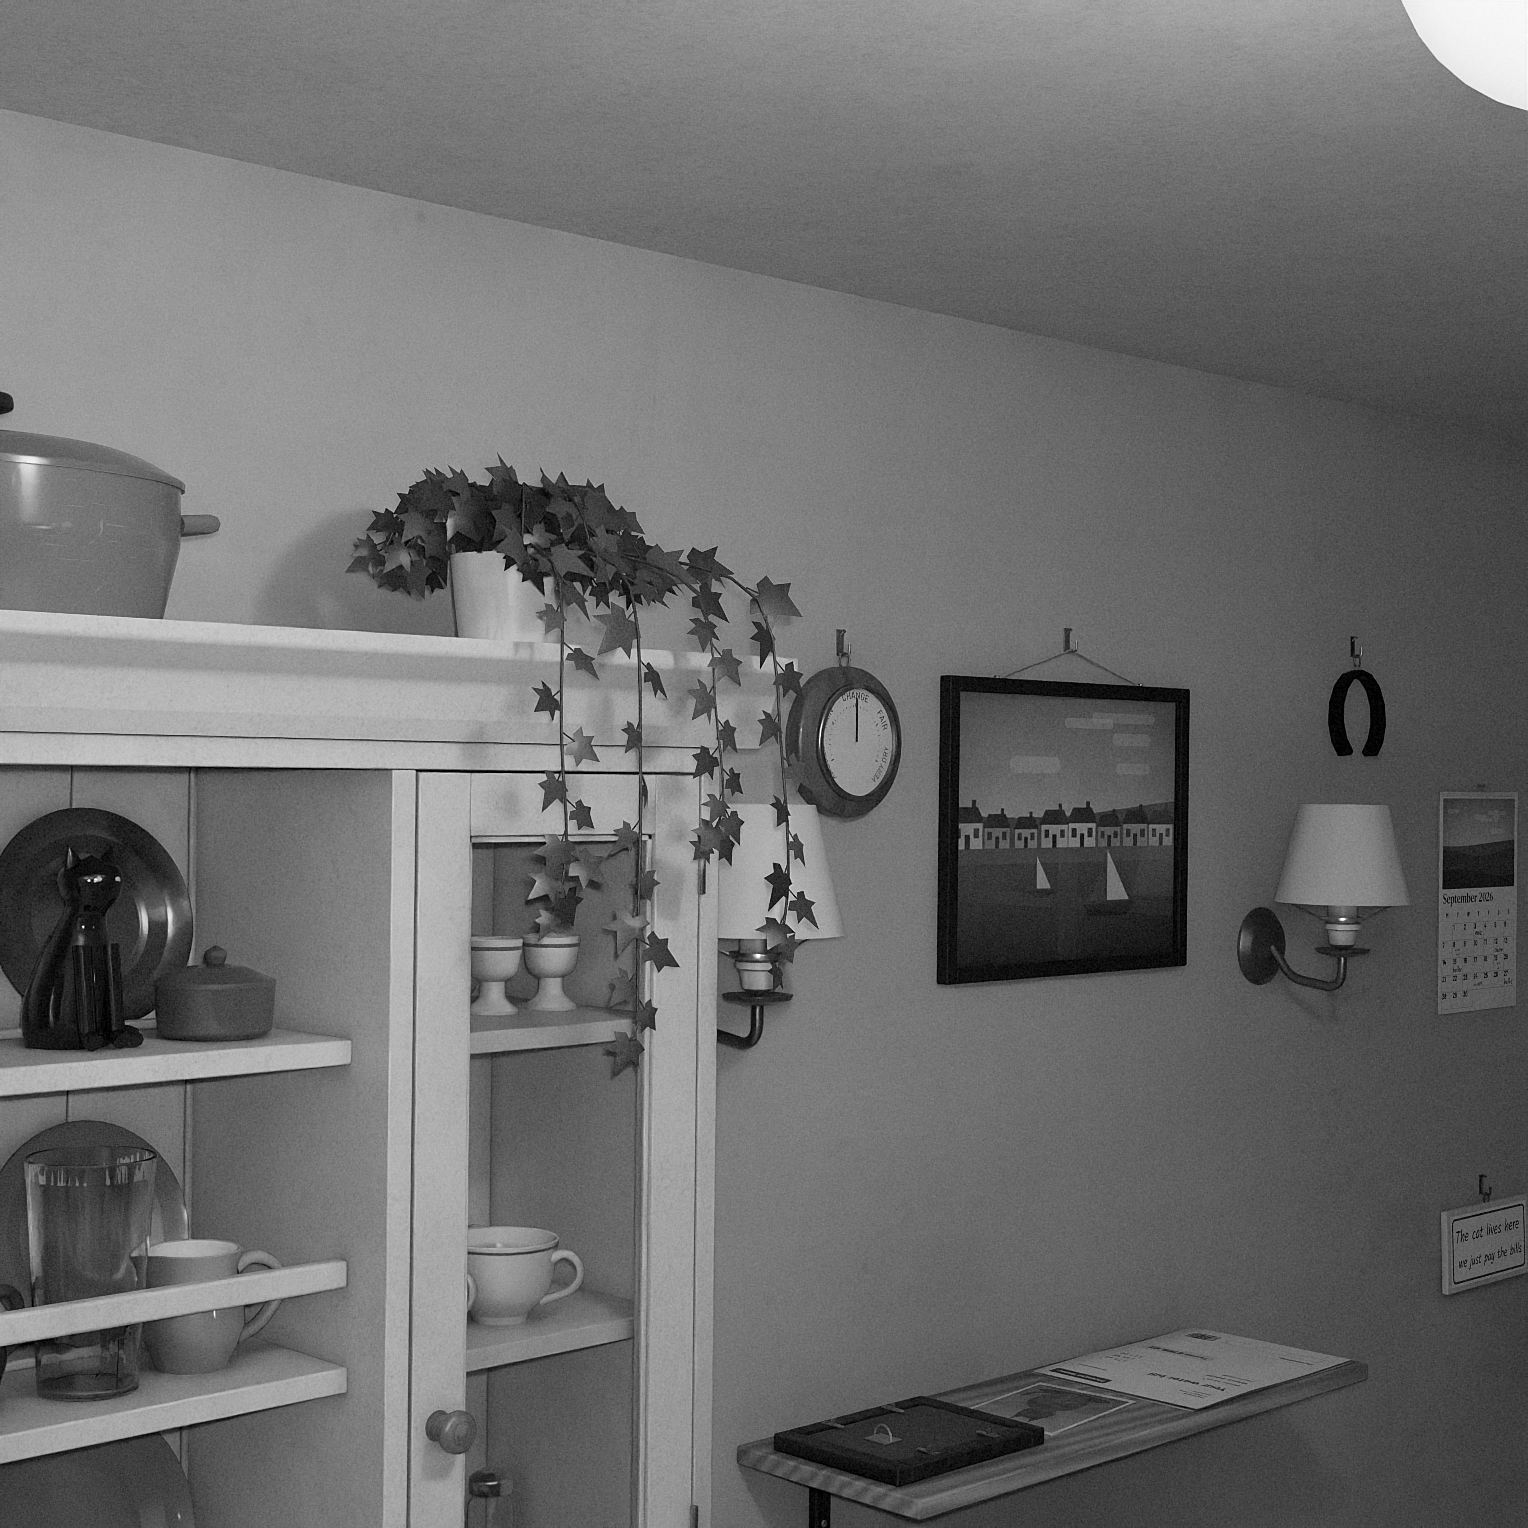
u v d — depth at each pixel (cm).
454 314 202.6
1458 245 212.4
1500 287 230.1
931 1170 245.9
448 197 199.0
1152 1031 272.5
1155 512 272.5
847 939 236.9
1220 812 281.7
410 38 156.1
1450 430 318.5
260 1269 174.8
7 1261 168.4
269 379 189.8
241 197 187.9
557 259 210.5
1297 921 293.3
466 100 170.3
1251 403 285.8
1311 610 295.2
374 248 196.8
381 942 164.5
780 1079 230.4
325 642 154.4
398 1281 164.2
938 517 246.2
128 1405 155.9
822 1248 234.6
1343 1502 301.1
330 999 168.8
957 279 229.3
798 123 175.2
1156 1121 273.1
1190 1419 238.1
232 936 178.1
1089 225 206.4
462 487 178.4
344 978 167.6
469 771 200.3
